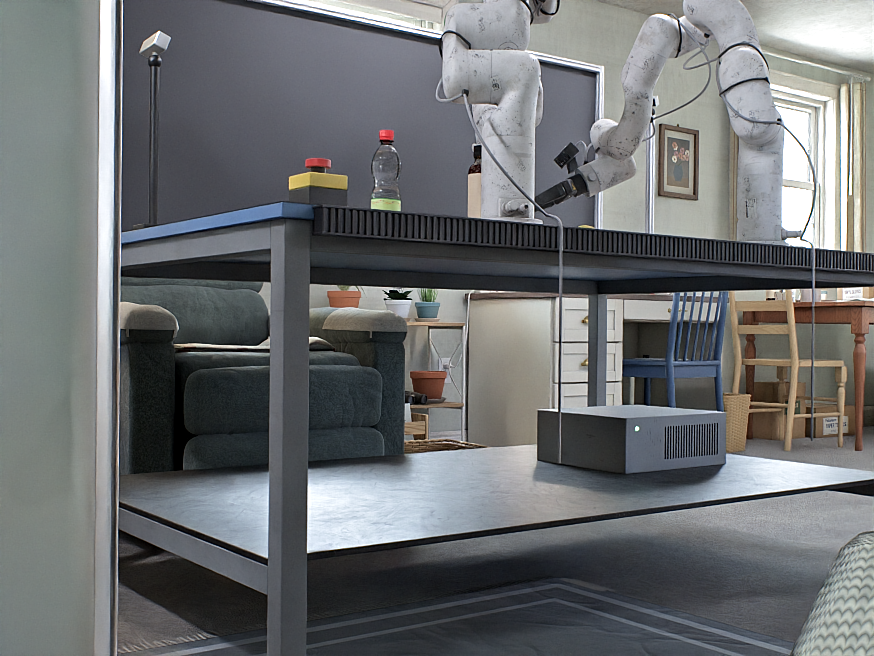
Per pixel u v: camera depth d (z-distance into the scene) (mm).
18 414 176
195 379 2757
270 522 1608
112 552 890
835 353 6608
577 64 3428
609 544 2926
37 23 177
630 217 5528
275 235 1602
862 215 6510
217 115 2713
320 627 2064
